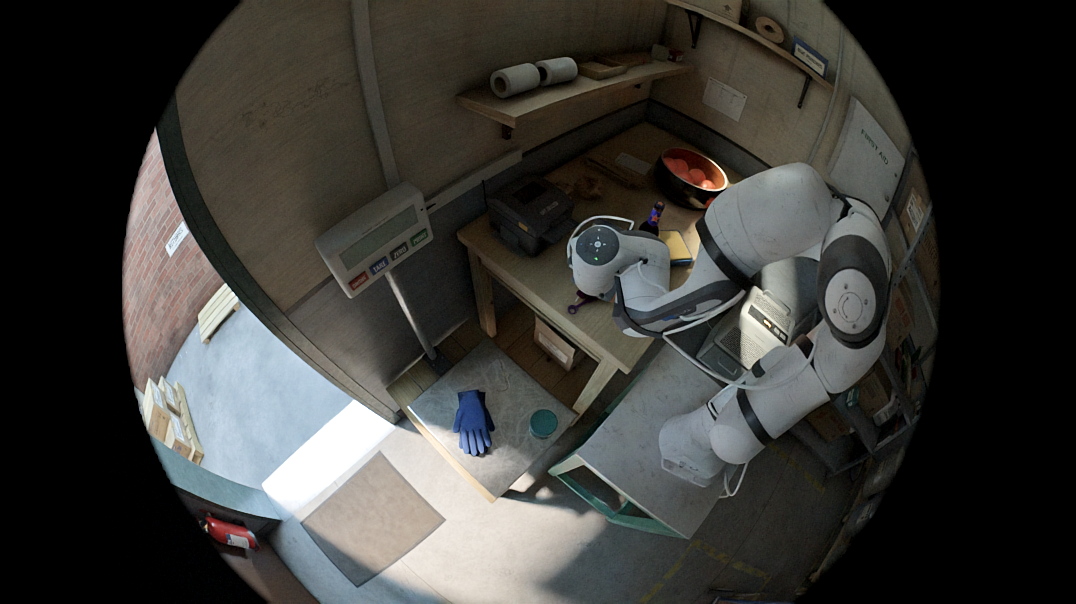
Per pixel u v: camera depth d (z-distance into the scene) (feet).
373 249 2.071
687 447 2.024
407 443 4.587
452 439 3.308
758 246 1.014
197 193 0.967
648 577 3.338
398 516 3.854
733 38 2.831
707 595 2.820
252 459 3.802
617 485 2.170
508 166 3.177
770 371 1.262
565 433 4.842
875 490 2.013
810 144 2.997
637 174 3.825
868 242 0.534
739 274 1.137
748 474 4.262
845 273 0.596
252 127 1.125
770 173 0.920
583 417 4.999
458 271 3.738
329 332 2.625
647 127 4.808
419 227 2.310
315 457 4.179
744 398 1.335
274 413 4.486
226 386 4.523
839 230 0.686
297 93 1.249
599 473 2.236
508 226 2.994
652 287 1.697
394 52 1.566
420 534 3.726
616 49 3.176
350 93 1.549
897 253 2.188
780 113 3.115
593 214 3.442
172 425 2.407
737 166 4.263
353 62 1.404
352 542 3.409
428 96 2.023
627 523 3.082
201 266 4.856
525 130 3.082
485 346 3.979
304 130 1.459
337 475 4.087
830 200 0.751
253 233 1.534
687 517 1.967
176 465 1.039
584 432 4.856
